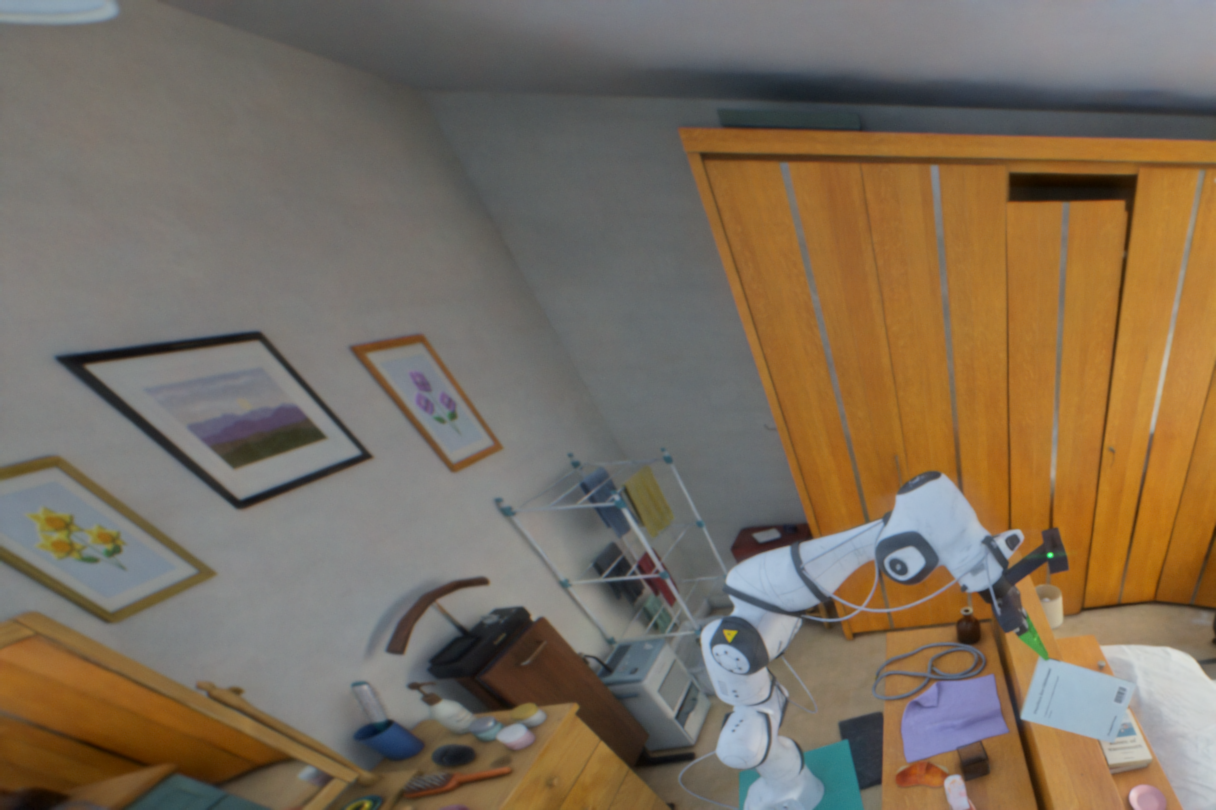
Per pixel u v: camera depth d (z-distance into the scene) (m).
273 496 1.219
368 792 1.259
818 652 3.072
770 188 1.704
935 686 1.612
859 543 0.816
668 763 2.411
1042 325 2.134
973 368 2.206
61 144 0.982
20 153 0.934
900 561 0.693
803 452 2.325
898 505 0.657
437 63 1.521
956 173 1.761
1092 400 2.385
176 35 1.165
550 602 2.055
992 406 2.333
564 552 2.169
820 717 2.644
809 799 1.311
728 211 1.725
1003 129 2.098
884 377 2.168
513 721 1.477
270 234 1.292
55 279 0.954
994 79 1.693
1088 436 2.506
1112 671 1.632
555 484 2.067
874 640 3.163
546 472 2.126
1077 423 2.451
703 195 1.682
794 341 2.019
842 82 1.714
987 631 1.894
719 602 3.435
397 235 1.622
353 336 1.454
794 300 1.927
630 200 2.048
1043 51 1.455
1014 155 1.746
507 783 1.305
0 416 0.878
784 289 1.899
